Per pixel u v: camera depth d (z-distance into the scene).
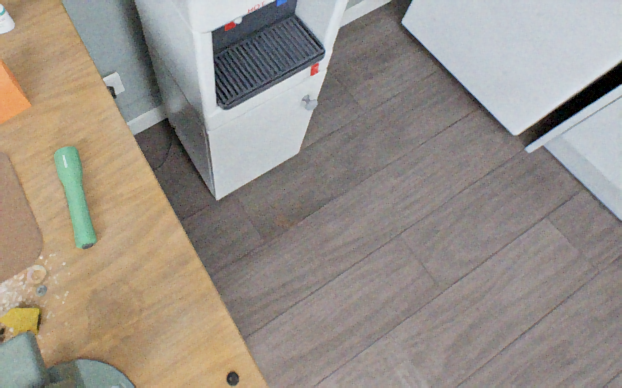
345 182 1.398
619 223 1.314
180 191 1.401
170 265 0.536
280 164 1.433
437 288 1.244
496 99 1.402
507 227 1.317
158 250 0.545
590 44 1.065
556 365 1.149
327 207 1.362
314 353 1.177
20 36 0.709
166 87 1.152
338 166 1.424
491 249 1.289
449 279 1.254
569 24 1.087
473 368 1.151
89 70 0.673
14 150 0.614
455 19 1.398
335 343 1.187
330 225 1.336
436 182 1.389
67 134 0.623
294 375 1.155
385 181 1.396
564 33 1.109
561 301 1.219
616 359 1.151
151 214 0.566
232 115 0.910
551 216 1.329
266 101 0.959
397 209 1.353
